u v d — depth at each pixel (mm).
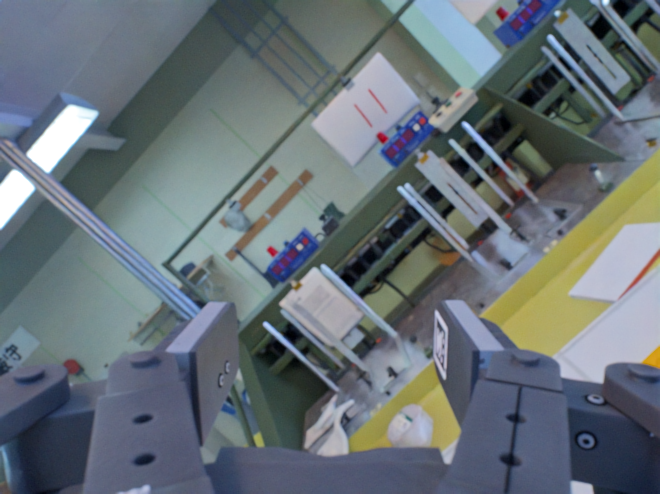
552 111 1784
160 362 89
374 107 1782
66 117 2877
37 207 4149
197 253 4225
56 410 82
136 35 3298
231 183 4117
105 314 4325
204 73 3957
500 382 79
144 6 3106
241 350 1772
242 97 3991
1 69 2498
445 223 1648
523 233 1408
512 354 87
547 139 1526
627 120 1416
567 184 1424
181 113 4014
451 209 1936
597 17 1616
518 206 1972
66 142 2910
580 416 80
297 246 1823
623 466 79
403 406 1278
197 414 99
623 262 1021
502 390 67
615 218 1189
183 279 1867
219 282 4272
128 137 4049
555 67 1696
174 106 4004
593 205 1205
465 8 1711
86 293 4291
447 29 4928
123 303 4307
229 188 4124
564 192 1399
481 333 104
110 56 3238
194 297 4297
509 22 1687
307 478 58
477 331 105
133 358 88
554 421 59
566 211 1207
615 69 1562
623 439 78
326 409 1499
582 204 1255
